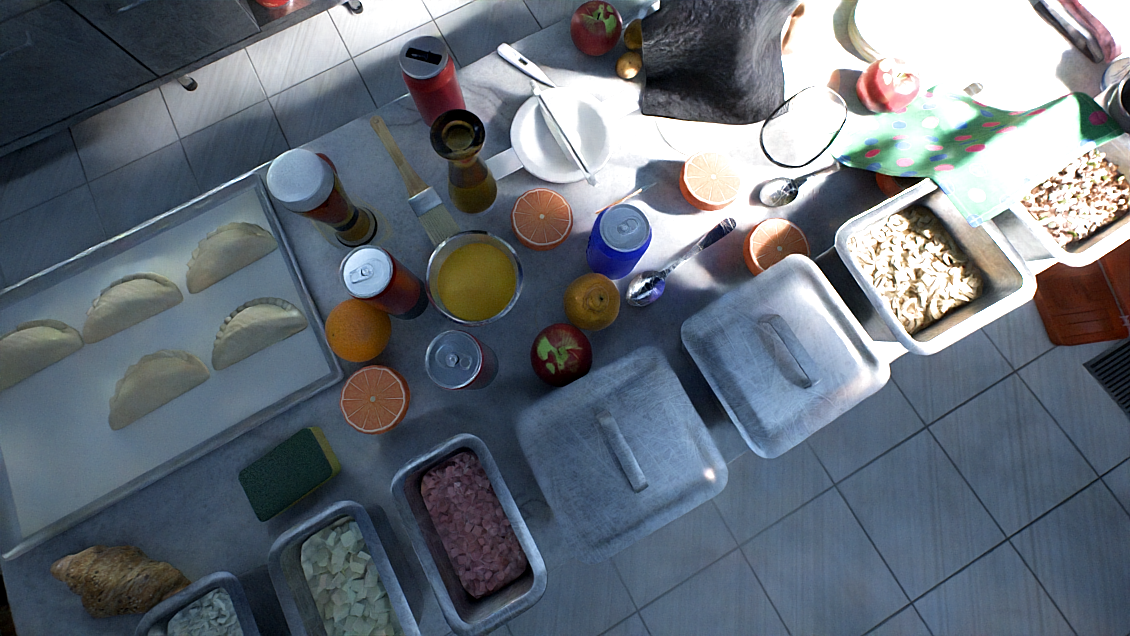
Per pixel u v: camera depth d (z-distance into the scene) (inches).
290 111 67.29
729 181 23.84
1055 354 57.67
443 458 20.00
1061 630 50.92
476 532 19.09
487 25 70.14
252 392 23.30
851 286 21.69
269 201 25.23
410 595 19.67
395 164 26.23
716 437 22.60
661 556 53.13
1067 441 55.33
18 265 62.48
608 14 25.85
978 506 53.84
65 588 21.52
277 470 21.36
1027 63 27.10
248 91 68.18
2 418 23.20
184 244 25.19
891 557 52.74
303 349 23.75
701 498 18.32
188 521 22.09
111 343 23.97
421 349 23.81
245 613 17.68
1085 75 26.85
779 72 25.21
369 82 68.19
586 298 21.50
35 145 66.65
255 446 22.83
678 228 25.09
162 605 17.79
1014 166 21.60
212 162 65.61
